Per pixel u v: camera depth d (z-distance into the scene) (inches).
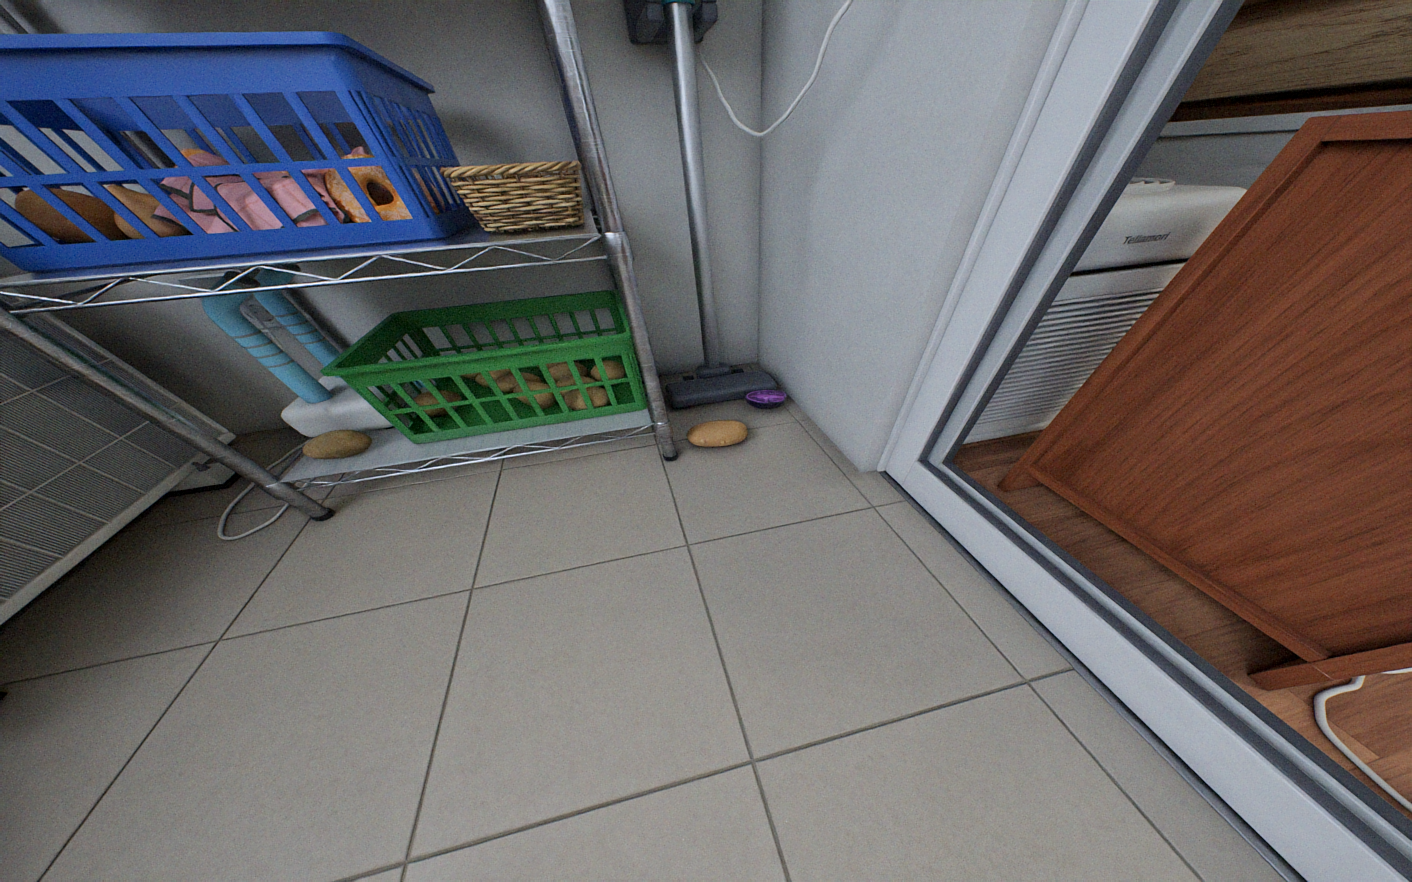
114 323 28.34
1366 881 10.62
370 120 14.72
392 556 23.96
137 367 30.78
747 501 26.31
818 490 26.84
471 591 21.76
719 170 29.57
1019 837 13.00
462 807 14.30
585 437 33.48
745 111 27.29
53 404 23.46
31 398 22.69
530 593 21.40
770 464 29.35
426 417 24.88
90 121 13.28
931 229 16.43
